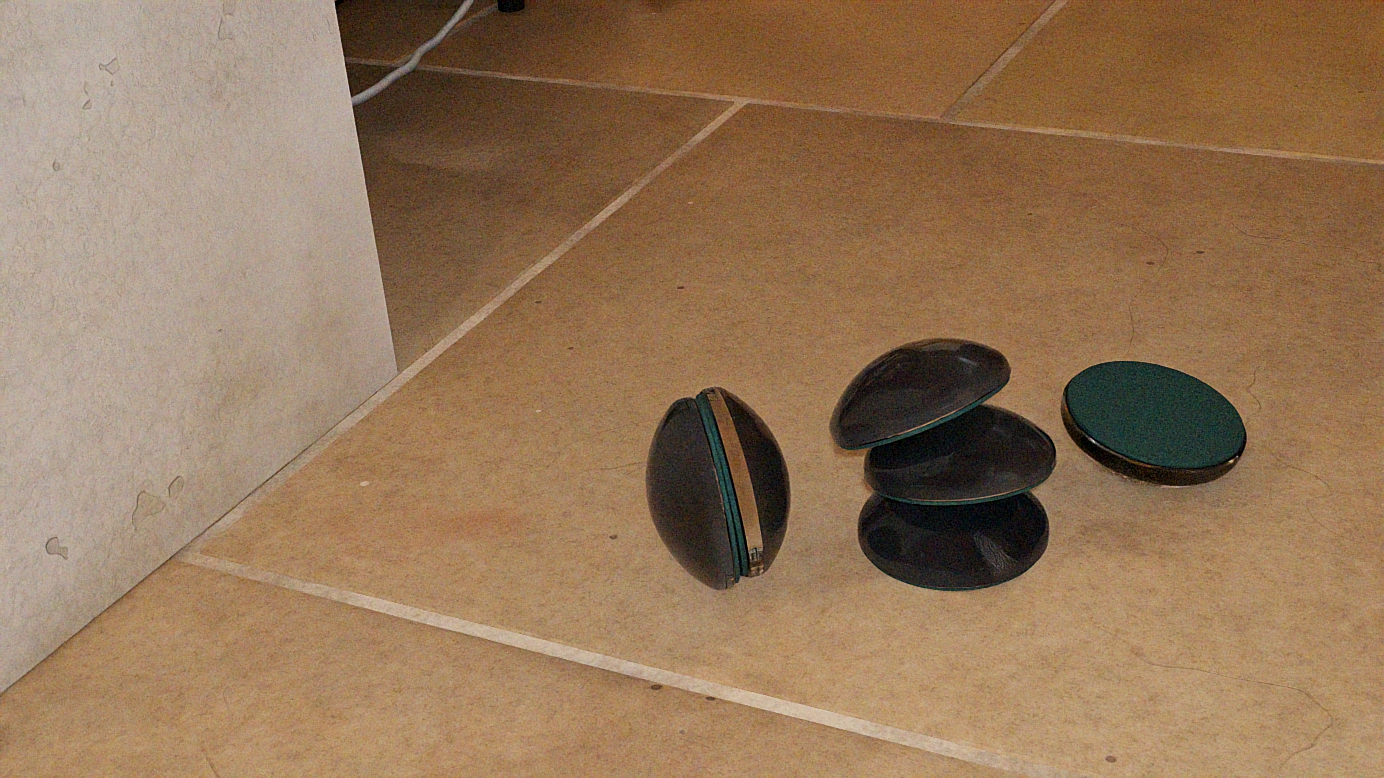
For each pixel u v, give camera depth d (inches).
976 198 44.33
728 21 57.76
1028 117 48.71
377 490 34.62
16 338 28.93
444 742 28.03
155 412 32.05
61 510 30.40
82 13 29.09
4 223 28.34
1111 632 29.17
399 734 28.27
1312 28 53.12
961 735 27.32
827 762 26.98
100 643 30.97
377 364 37.78
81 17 29.09
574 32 57.96
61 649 30.90
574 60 55.58
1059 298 39.40
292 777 27.58
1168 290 39.34
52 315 29.54
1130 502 32.35
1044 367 36.82
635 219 44.77
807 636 29.67
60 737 28.83
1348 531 31.09
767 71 53.43
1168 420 32.29
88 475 30.83
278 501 34.54
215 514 33.93
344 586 32.00
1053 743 26.97
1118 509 32.19
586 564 31.94
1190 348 37.05
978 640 29.24
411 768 27.56
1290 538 31.04
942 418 29.96
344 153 35.69
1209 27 53.86
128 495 31.78
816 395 36.52
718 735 27.69
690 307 40.36
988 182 45.12
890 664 28.88
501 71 55.30
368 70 56.13
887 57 53.70
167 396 32.26
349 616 31.11
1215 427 32.28
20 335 29.00
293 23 33.72
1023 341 37.83
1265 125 46.99
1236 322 37.86
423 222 45.57
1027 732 27.23
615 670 29.46
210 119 32.13
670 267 42.23
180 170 31.66
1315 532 31.14
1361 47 51.45
